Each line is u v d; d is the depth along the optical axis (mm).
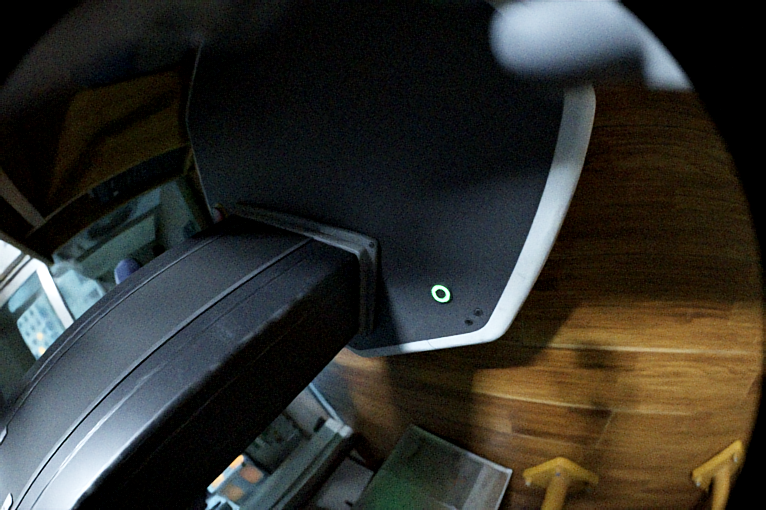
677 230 112
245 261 218
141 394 121
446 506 678
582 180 205
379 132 147
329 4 78
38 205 260
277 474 3353
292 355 203
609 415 344
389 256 221
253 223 281
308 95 152
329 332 239
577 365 367
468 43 69
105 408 111
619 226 196
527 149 97
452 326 223
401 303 249
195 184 906
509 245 143
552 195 104
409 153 146
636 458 300
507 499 911
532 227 125
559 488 499
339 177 196
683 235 104
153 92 441
